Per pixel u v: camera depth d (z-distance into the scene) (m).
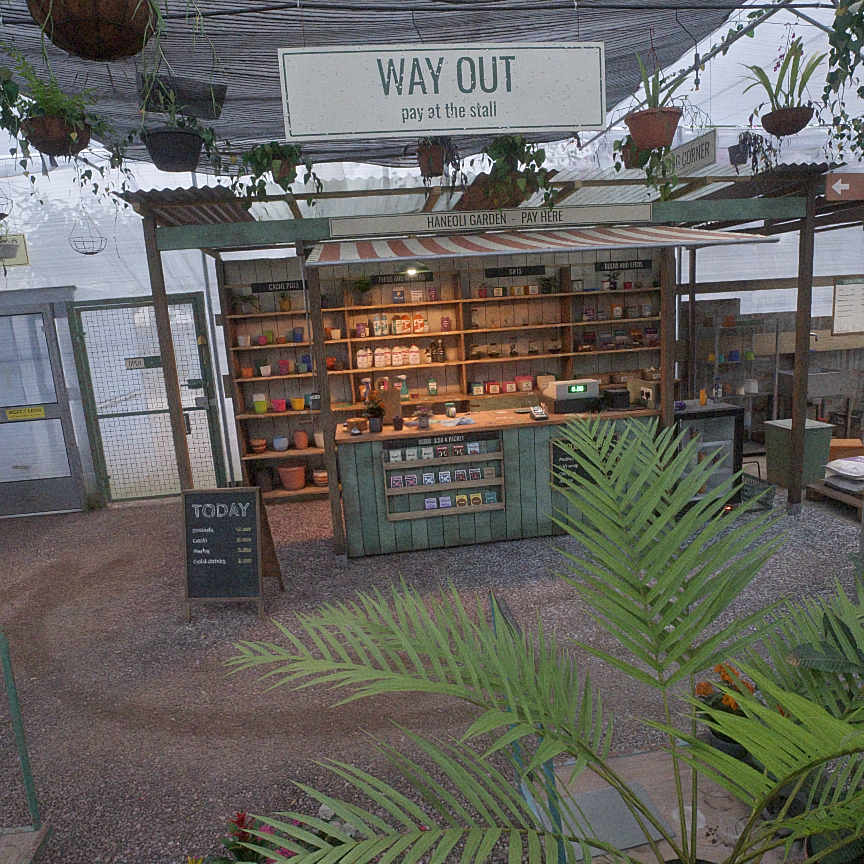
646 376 6.237
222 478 6.287
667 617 1.071
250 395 6.121
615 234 3.879
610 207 4.115
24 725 2.786
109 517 5.910
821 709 0.544
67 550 5.070
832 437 6.424
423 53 2.344
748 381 6.430
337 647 0.950
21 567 4.742
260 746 2.572
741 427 4.657
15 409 5.908
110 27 1.309
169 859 2.027
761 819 1.789
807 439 5.222
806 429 5.189
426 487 4.372
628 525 1.170
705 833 1.760
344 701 0.777
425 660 3.136
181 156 2.842
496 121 2.425
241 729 2.688
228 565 3.695
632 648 1.035
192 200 3.794
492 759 2.408
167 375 3.982
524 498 4.552
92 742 2.648
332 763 2.447
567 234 3.948
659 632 1.072
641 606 3.524
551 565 4.161
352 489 4.377
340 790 2.301
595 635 3.256
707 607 1.104
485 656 1.173
